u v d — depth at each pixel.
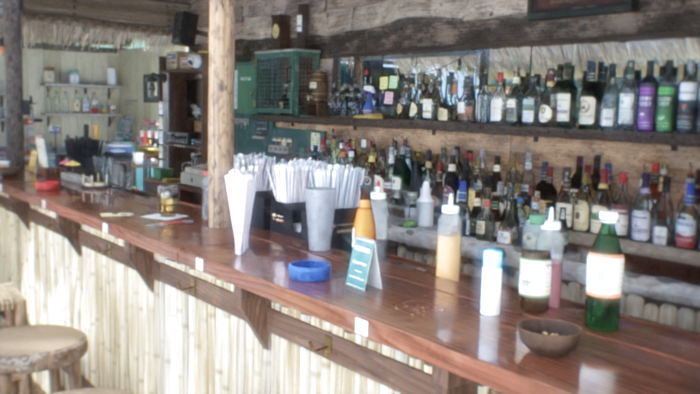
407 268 1.993
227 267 1.954
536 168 4.139
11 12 4.508
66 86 9.616
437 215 4.220
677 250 3.100
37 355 2.341
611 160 3.759
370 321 1.502
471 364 1.291
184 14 6.757
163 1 7.106
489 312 1.551
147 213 2.844
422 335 1.406
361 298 1.667
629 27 3.674
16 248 4.035
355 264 1.769
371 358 1.684
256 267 1.955
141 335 2.749
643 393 1.143
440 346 1.350
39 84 9.450
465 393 1.423
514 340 1.391
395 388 1.624
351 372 1.773
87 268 3.154
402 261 2.282
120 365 2.941
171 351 2.541
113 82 9.833
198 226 2.576
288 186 2.474
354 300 1.648
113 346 2.965
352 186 2.387
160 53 9.001
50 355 2.359
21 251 3.934
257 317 2.008
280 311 1.986
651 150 3.589
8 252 4.149
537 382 1.184
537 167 4.118
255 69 5.890
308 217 2.194
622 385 1.175
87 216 2.763
